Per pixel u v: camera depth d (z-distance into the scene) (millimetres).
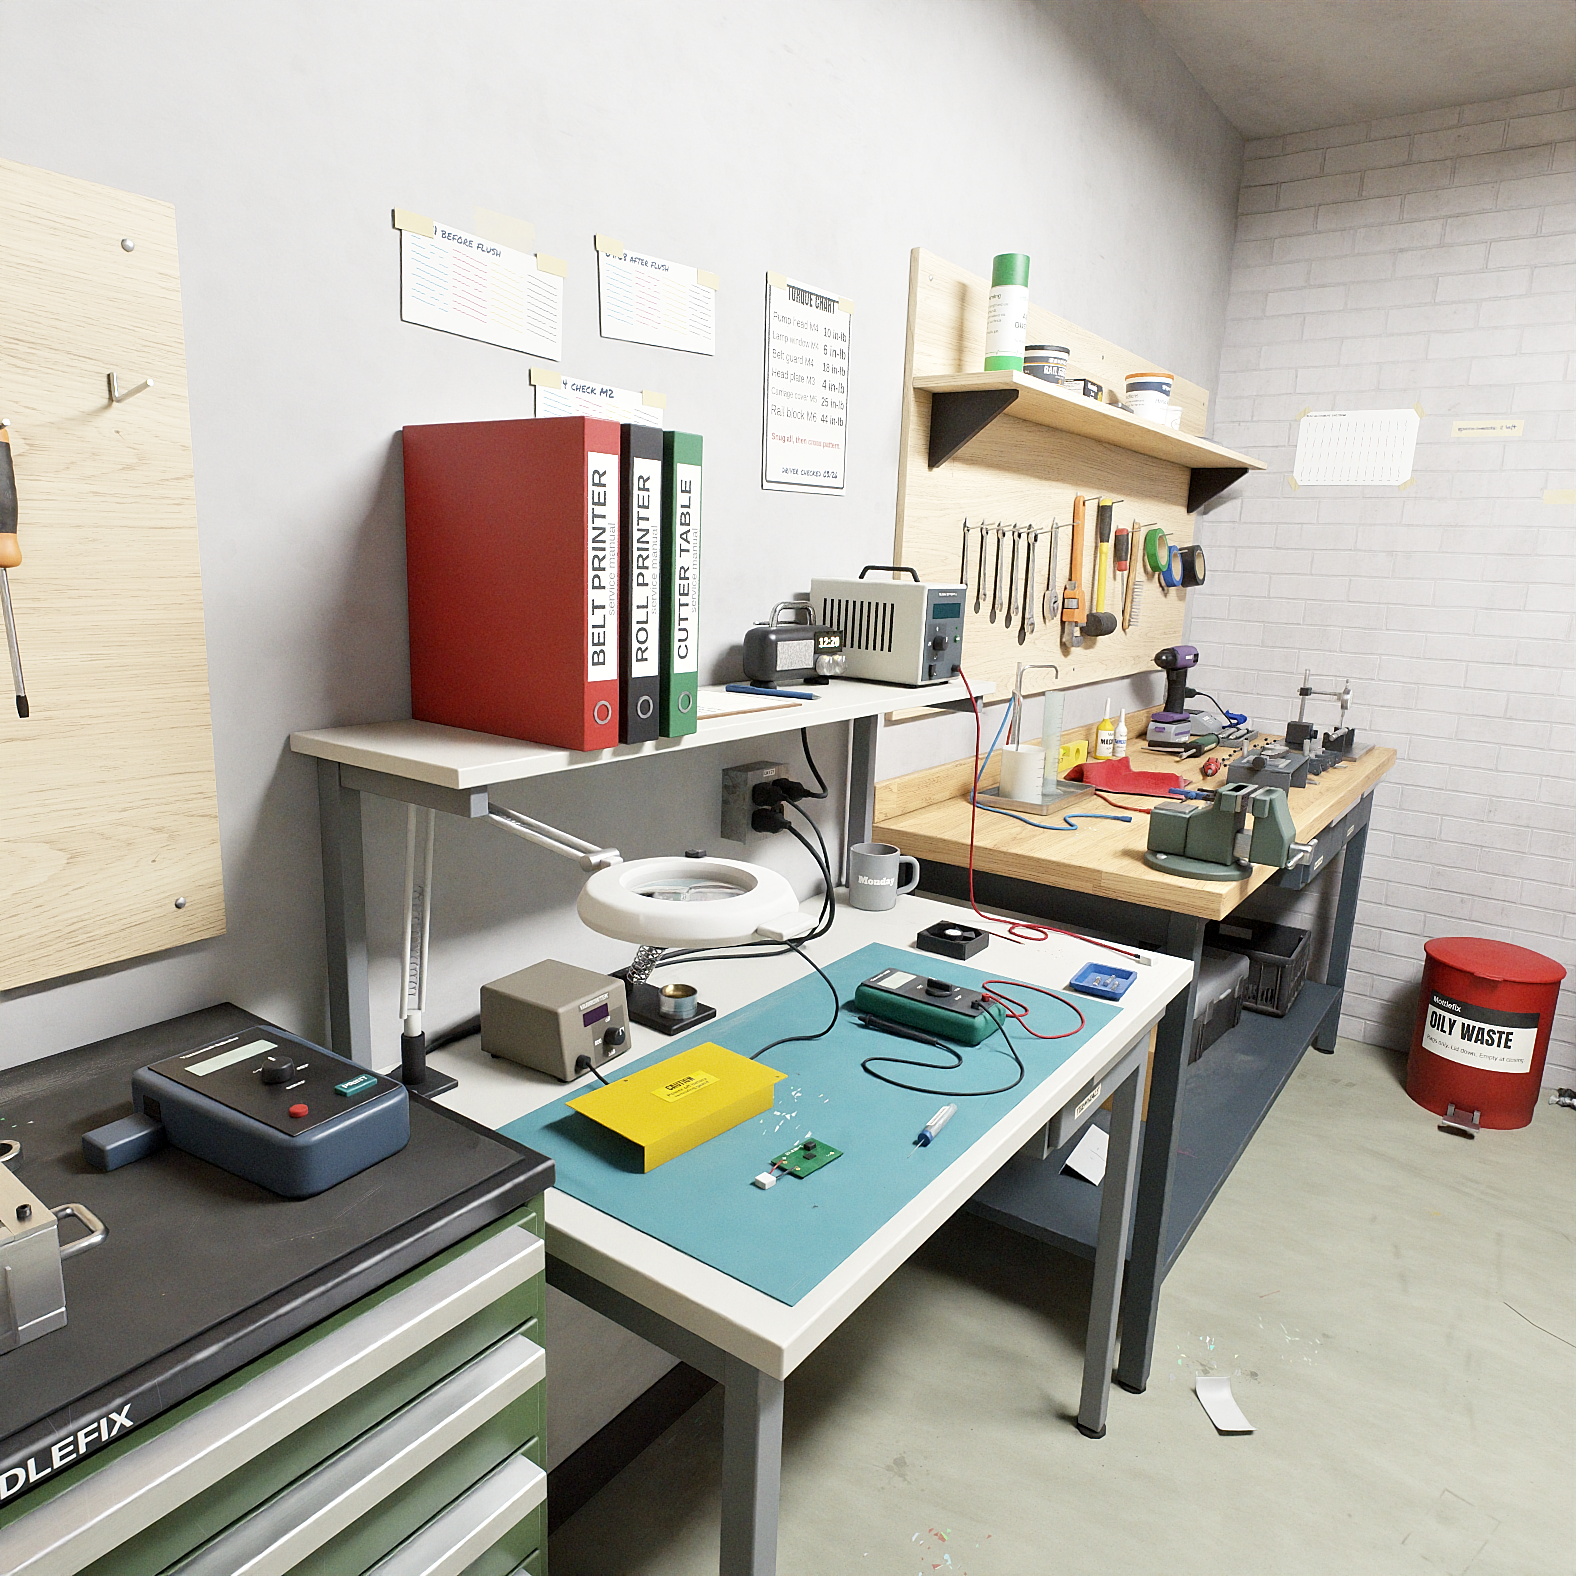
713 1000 1430
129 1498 542
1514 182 2819
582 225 1265
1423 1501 1686
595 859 944
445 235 1121
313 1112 759
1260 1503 1671
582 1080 1202
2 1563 505
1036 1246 2278
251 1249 685
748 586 1614
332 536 1074
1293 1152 2687
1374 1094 3004
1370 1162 2655
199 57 914
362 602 1111
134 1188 744
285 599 1045
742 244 1491
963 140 1910
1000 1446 1760
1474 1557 1593
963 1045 1321
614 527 1008
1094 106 2314
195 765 982
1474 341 2916
